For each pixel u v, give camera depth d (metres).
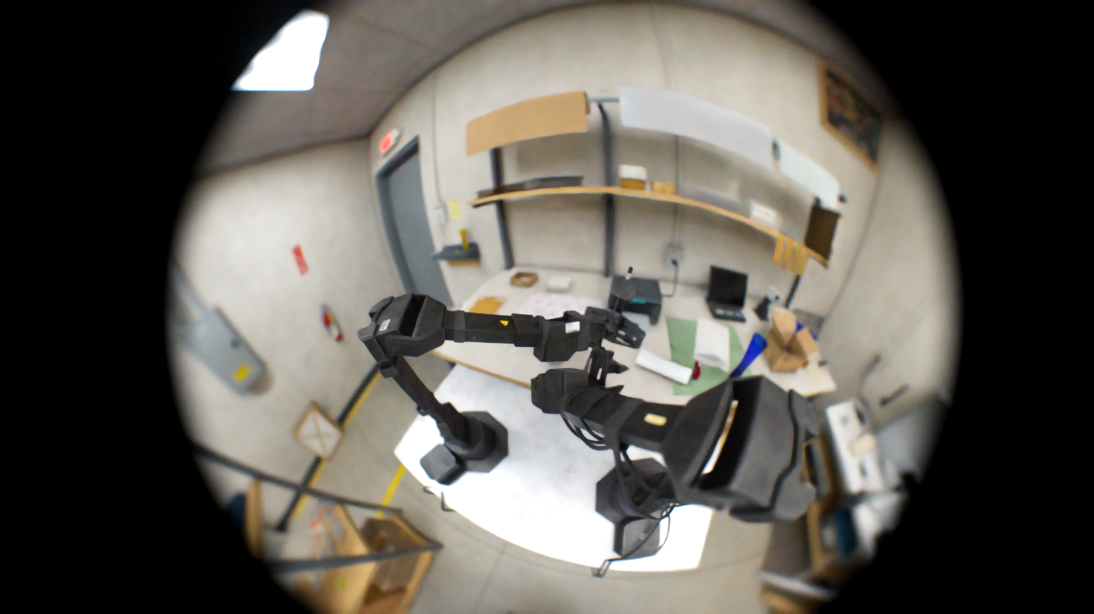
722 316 0.694
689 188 0.548
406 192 1.192
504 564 0.309
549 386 0.255
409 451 0.347
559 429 0.471
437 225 1.178
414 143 0.762
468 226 1.128
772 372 0.415
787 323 0.439
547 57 0.322
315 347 0.665
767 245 0.615
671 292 0.901
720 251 0.783
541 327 0.280
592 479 0.343
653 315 0.687
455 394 0.555
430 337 0.188
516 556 0.380
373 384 1.362
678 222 0.780
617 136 0.617
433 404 0.286
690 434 0.091
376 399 1.218
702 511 0.183
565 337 0.299
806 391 0.263
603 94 0.467
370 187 1.010
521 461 0.391
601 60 0.305
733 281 0.699
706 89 0.246
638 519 0.207
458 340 0.225
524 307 0.862
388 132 0.627
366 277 1.336
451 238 1.220
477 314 0.259
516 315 0.287
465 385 0.588
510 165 0.829
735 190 0.553
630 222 0.878
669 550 0.118
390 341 0.157
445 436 0.294
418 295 0.233
